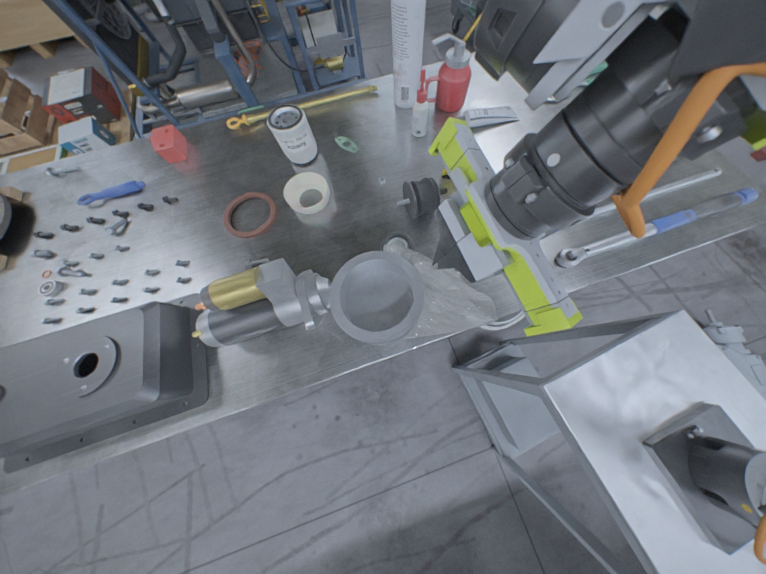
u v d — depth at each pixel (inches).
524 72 4.28
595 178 4.51
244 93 55.10
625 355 15.88
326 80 61.68
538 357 46.07
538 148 5.00
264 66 64.23
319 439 42.58
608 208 17.58
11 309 16.88
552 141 4.73
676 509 13.17
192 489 40.67
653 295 49.42
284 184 19.87
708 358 15.67
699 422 14.00
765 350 45.30
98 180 20.61
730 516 12.56
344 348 15.32
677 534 12.83
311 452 41.96
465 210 6.65
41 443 12.85
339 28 68.35
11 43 78.25
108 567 37.61
